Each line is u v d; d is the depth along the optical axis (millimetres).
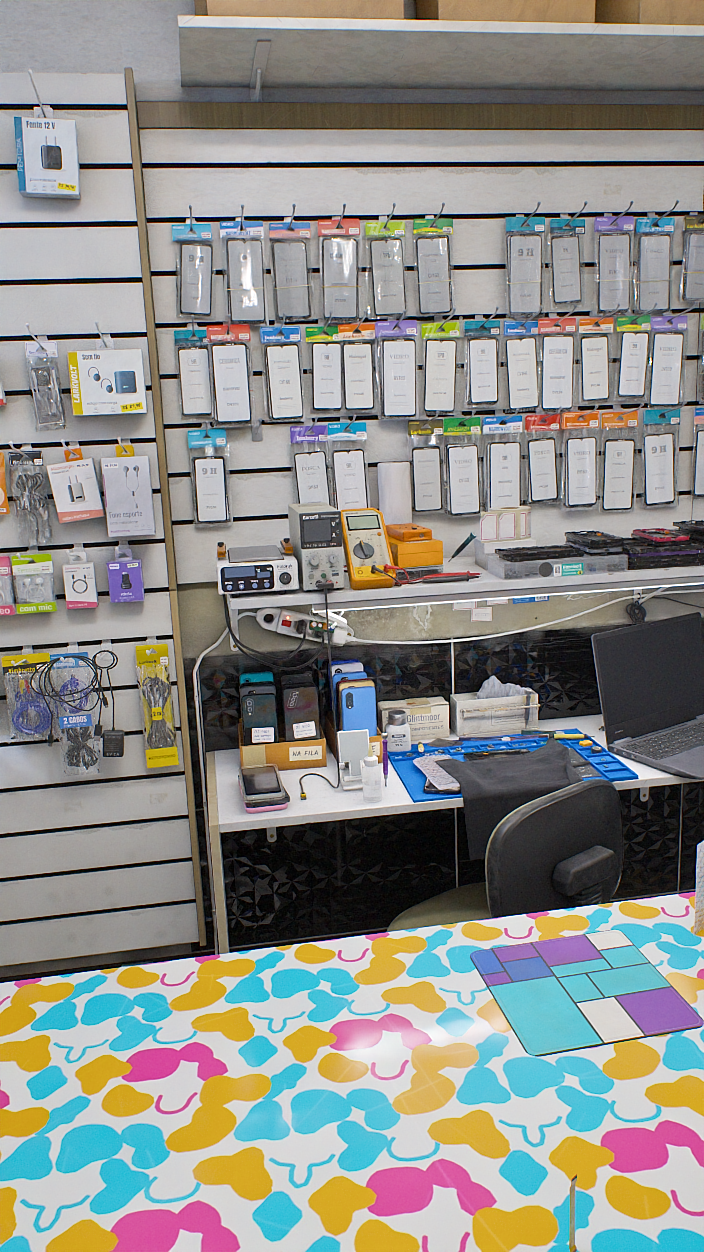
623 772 1951
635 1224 1001
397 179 1986
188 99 1907
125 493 1904
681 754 1994
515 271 2037
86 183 1837
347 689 2026
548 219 2053
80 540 1978
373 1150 1117
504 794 1875
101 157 1832
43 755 2062
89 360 1848
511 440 2143
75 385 1854
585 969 1454
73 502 1915
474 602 2229
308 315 2001
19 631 1997
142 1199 1061
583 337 2110
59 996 1447
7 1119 1193
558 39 1738
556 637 2275
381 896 2347
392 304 2026
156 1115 1189
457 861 2362
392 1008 1383
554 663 2289
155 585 2023
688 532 2023
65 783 2100
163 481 1976
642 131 2045
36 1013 1408
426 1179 1071
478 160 2004
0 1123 1187
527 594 1876
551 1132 1133
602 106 2018
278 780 1915
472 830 1879
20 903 2124
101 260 1870
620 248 2065
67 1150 1138
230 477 2061
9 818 2079
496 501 2143
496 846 1691
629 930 1560
